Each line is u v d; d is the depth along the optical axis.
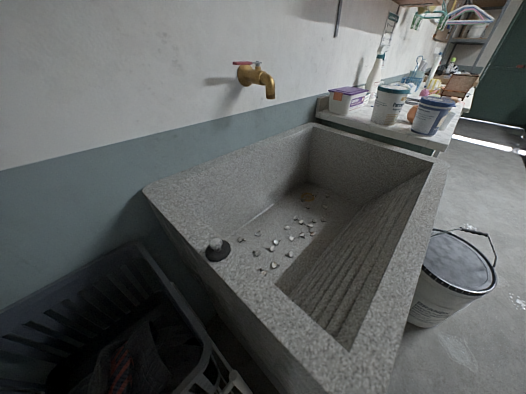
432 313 0.872
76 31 0.295
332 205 0.878
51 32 0.279
